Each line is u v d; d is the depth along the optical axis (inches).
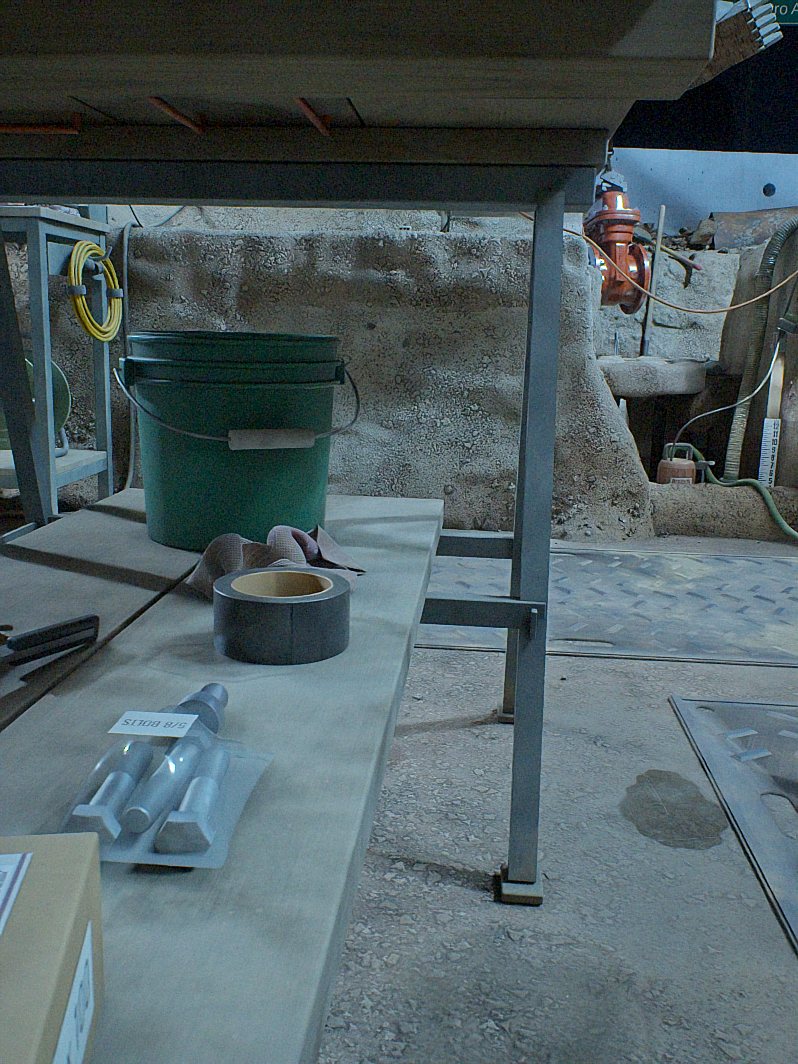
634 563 100.84
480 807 49.41
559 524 113.17
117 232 115.41
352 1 19.22
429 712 61.23
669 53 18.87
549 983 36.32
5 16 19.90
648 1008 35.14
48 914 12.35
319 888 17.93
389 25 19.24
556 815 48.80
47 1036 10.60
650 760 55.27
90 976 13.44
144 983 15.25
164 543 44.24
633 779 52.87
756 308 130.30
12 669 28.48
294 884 18.03
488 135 43.50
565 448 114.02
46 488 57.05
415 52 19.30
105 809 18.50
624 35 18.88
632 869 44.10
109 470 116.84
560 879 43.13
